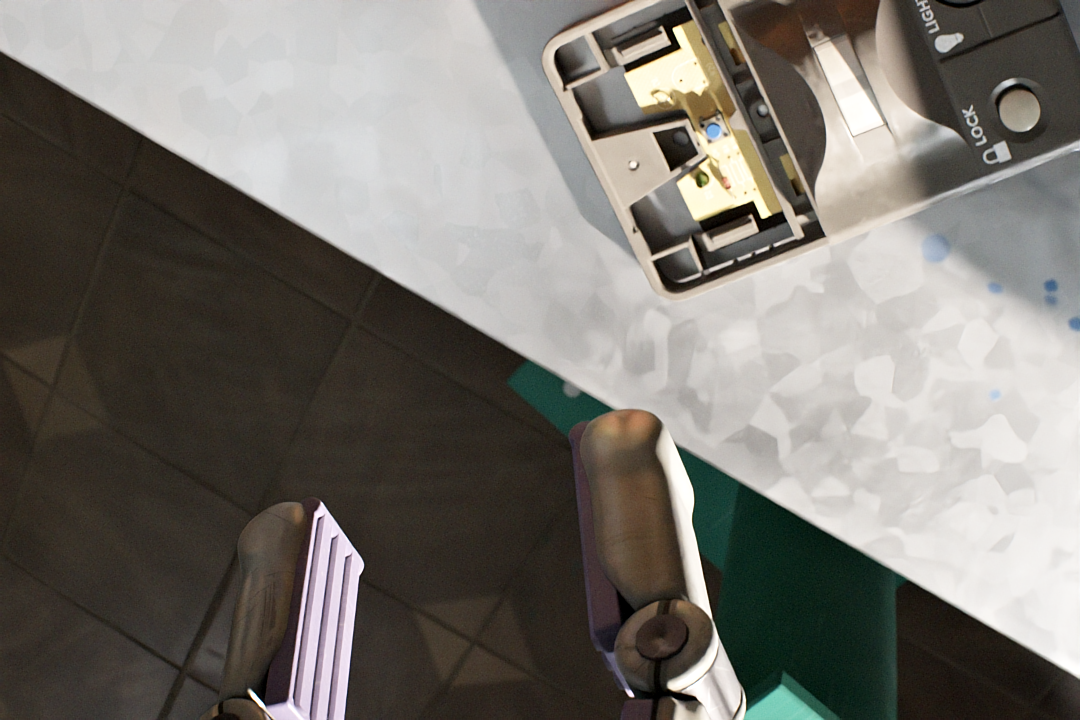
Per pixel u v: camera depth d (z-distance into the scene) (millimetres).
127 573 1590
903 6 294
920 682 1410
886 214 317
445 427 1404
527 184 351
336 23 344
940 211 329
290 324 1394
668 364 363
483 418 1390
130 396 1479
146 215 1380
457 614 1501
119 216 1387
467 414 1392
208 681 1635
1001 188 323
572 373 370
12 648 1701
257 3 346
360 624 1538
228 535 1527
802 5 300
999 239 329
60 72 366
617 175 336
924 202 314
